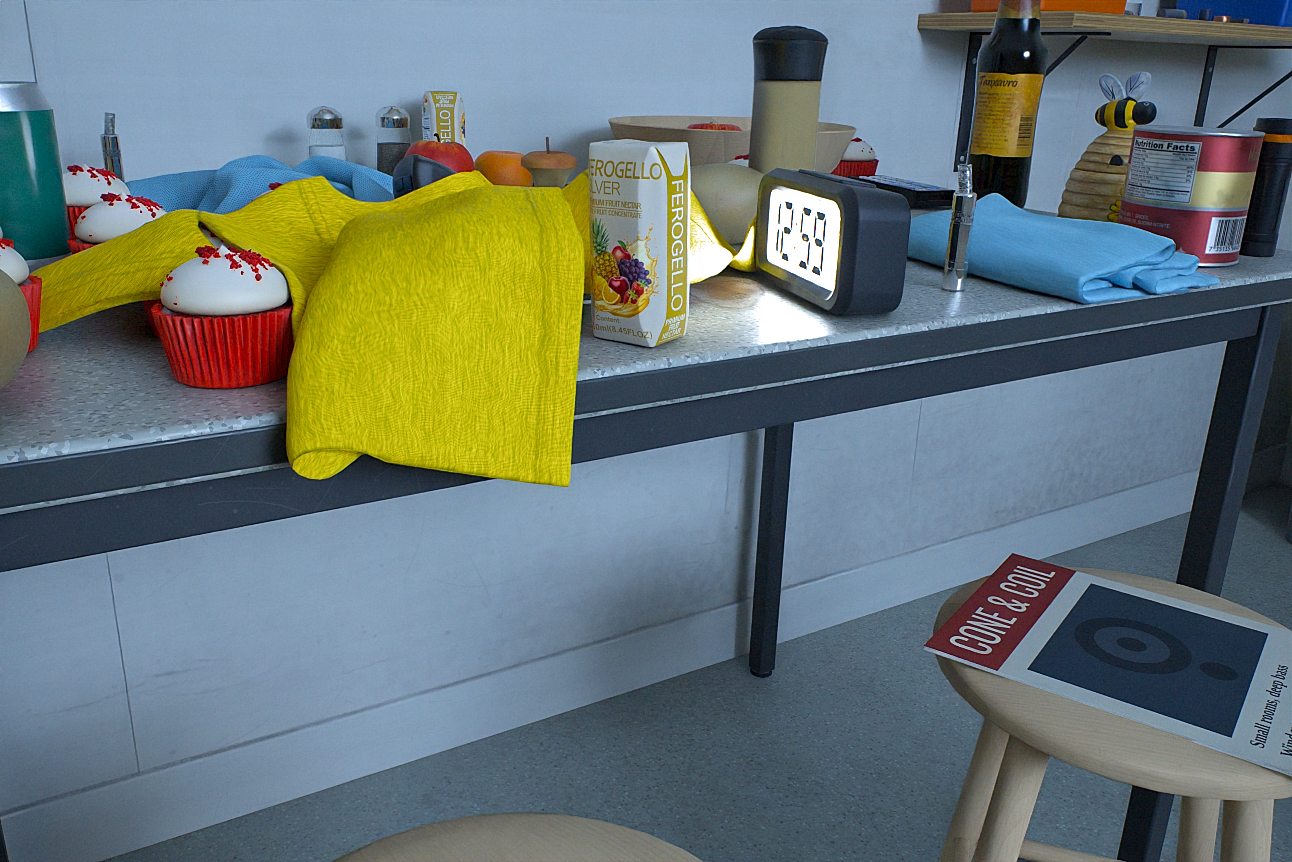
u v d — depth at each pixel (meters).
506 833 0.616
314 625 1.285
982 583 0.937
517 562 1.415
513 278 0.490
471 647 1.416
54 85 0.985
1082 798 1.377
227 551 1.201
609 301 0.552
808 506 1.678
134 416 0.429
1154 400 2.111
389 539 1.305
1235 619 0.878
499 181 1.072
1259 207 0.882
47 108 0.657
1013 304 0.685
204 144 1.066
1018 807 0.805
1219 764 0.702
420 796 1.341
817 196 0.634
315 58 1.098
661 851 0.609
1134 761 0.706
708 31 1.334
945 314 0.651
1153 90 1.829
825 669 1.650
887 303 0.631
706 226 0.727
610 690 1.554
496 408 0.480
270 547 1.227
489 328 0.481
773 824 1.312
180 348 0.460
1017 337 0.674
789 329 0.603
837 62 1.454
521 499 1.390
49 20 0.968
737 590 1.649
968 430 1.833
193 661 1.218
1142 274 0.716
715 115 1.375
